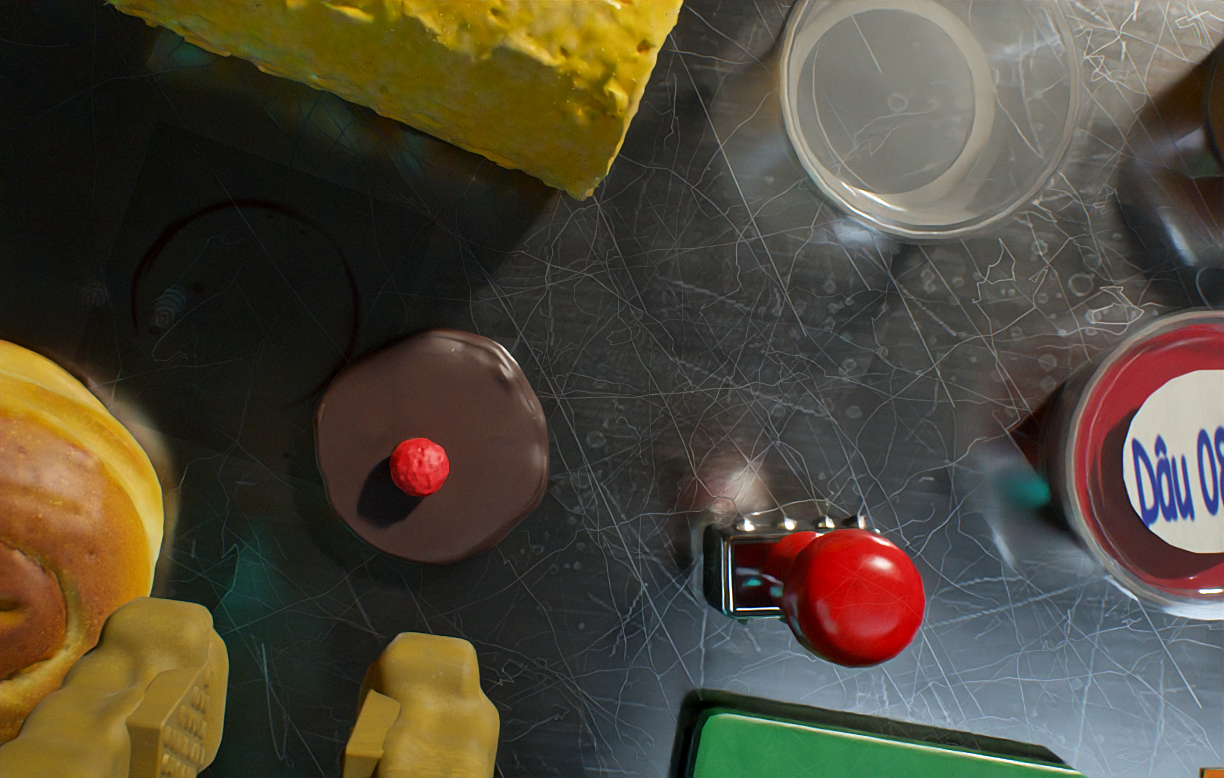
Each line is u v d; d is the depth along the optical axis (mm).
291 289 500
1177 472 493
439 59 432
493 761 292
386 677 291
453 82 436
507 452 501
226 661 302
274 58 448
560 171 455
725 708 514
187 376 497
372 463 496
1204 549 495
